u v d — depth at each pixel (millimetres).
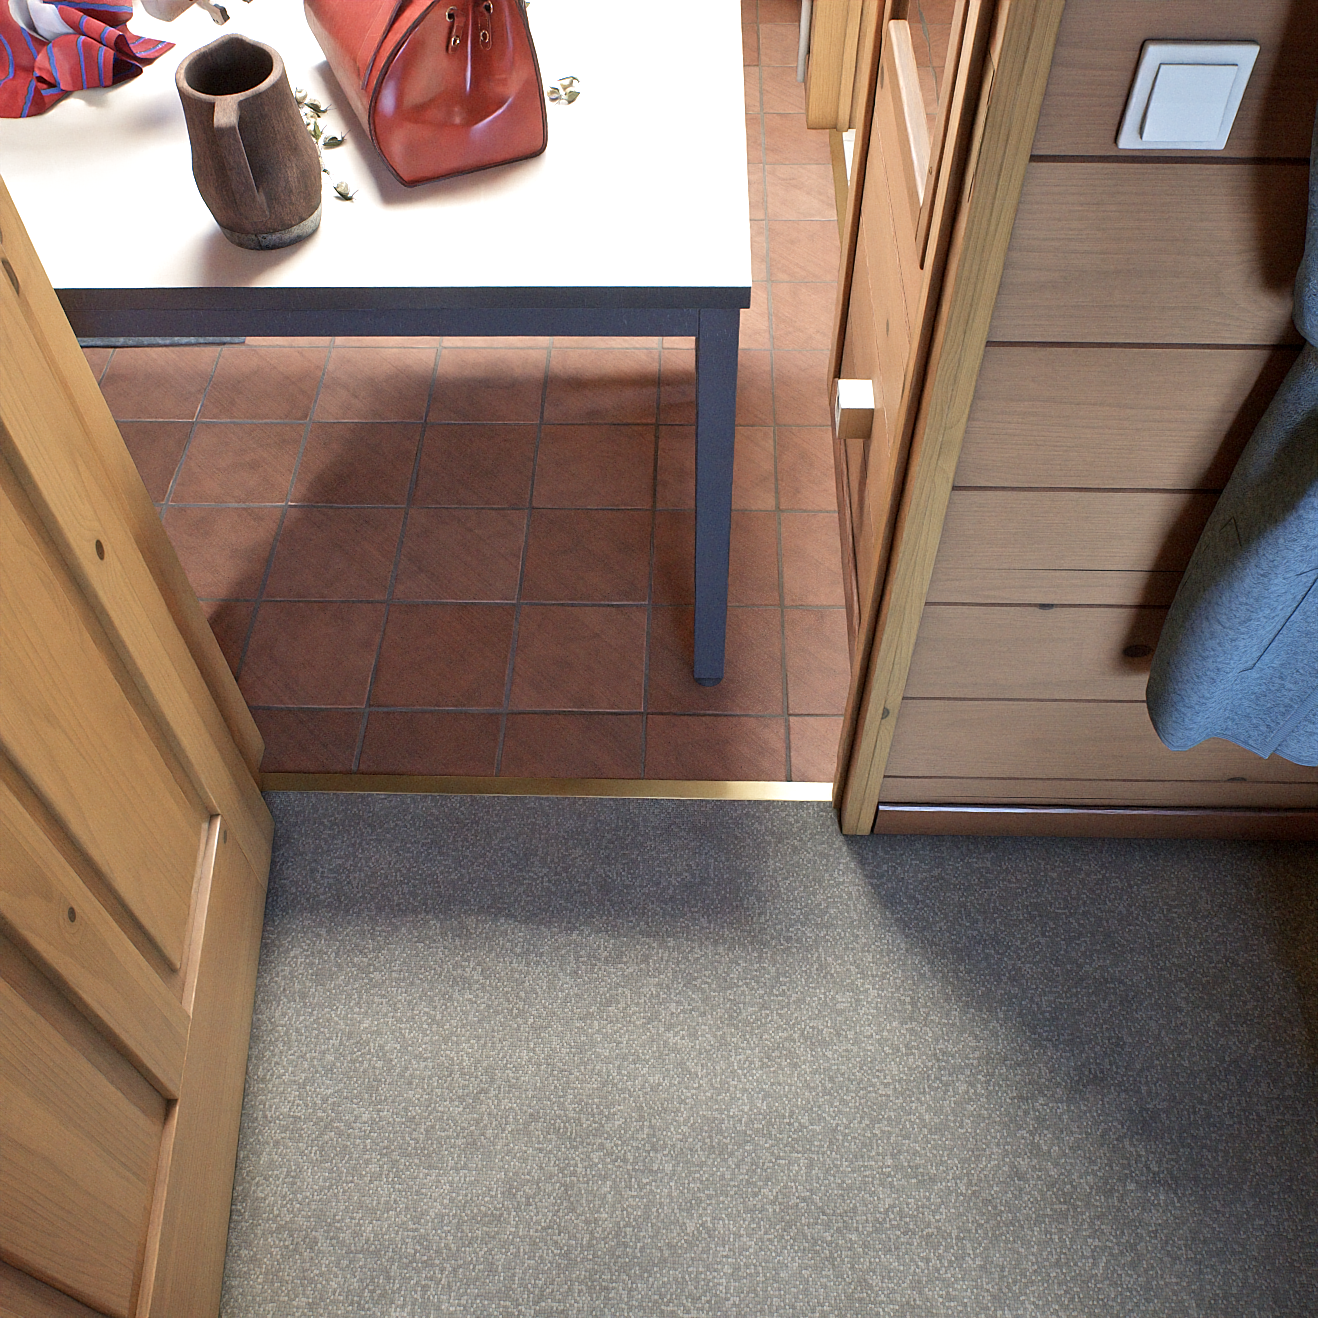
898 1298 1389
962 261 1009
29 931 1010
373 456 2198
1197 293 1040
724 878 1701
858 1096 1524
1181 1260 1407
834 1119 1508
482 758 1823
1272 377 1107
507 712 1872
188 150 1488
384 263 1348
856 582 1920
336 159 1470
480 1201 1457
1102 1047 1555
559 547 2064
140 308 1352
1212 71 878
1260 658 1229
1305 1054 1545
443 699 1886
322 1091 1536
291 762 1824
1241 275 1025
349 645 1950
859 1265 1410
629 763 1813
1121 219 988
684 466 2173
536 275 1331
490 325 1374
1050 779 1638
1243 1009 1581
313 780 1801
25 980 1023
